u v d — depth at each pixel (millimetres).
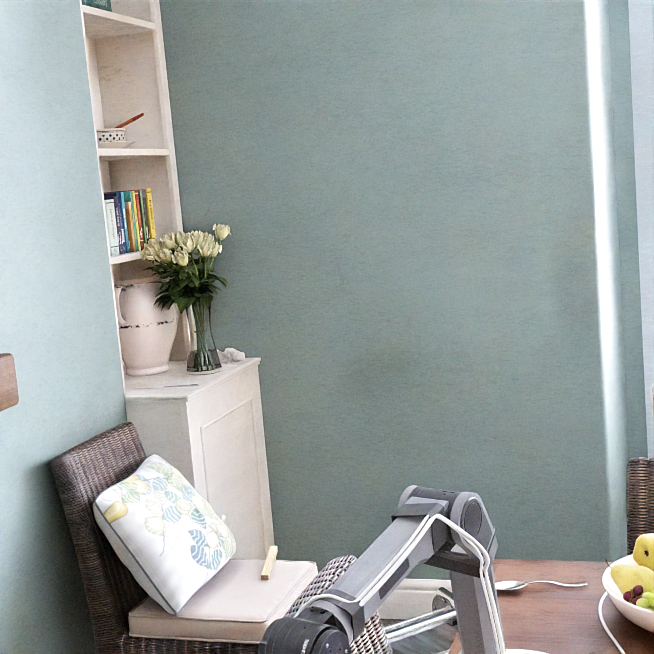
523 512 3624
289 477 3858
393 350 3670
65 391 2975
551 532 3607
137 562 2739
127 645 2798
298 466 3841
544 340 3513
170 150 3754
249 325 3812
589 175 3391
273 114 3664
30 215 2845
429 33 3469
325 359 3747
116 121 3819
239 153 3722
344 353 3723
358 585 1093
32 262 2845
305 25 3584
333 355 3736
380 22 3509
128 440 3101
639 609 1756
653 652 1745
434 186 3541
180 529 2833
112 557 2981
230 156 3734
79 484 2821
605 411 3496
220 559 2910
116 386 3251
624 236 3668
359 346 3703
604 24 3522
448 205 3537
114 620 2801
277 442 3850
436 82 3486
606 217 3526
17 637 2716
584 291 3451
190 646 2743
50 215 2938
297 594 2886
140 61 3757
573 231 3432
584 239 3426
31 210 2851
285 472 3859
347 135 3600
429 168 3536
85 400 3075
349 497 3802
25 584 2758
